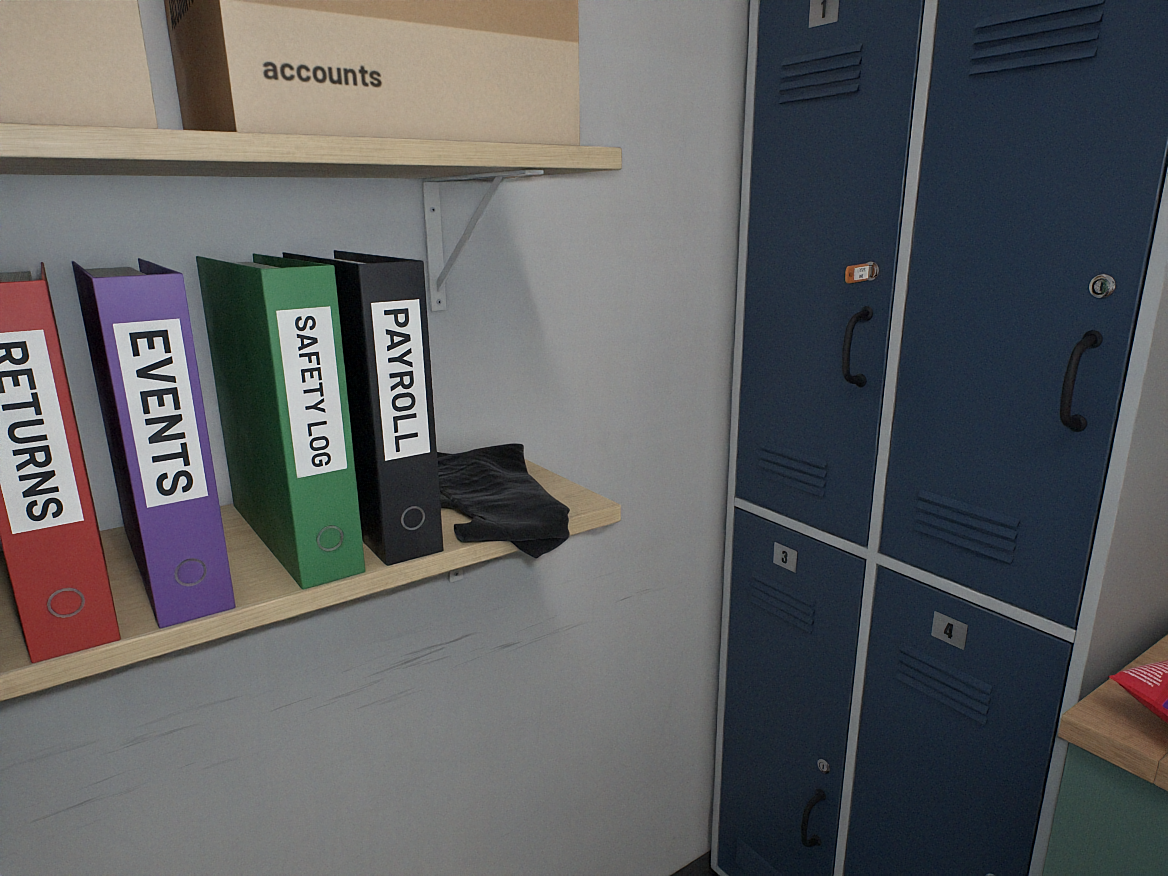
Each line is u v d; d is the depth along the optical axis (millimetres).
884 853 1281
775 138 1207
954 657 1111
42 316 564
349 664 1094
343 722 1110
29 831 905
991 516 1025
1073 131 871
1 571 774
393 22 663
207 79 673
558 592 1285
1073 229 888
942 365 1048
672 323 1291
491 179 1046
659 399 1314
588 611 1334
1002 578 1031
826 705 1329
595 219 1156
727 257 1328
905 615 1166
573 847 1453
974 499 1044
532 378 1158
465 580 1173
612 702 1422
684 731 1563
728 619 1500
